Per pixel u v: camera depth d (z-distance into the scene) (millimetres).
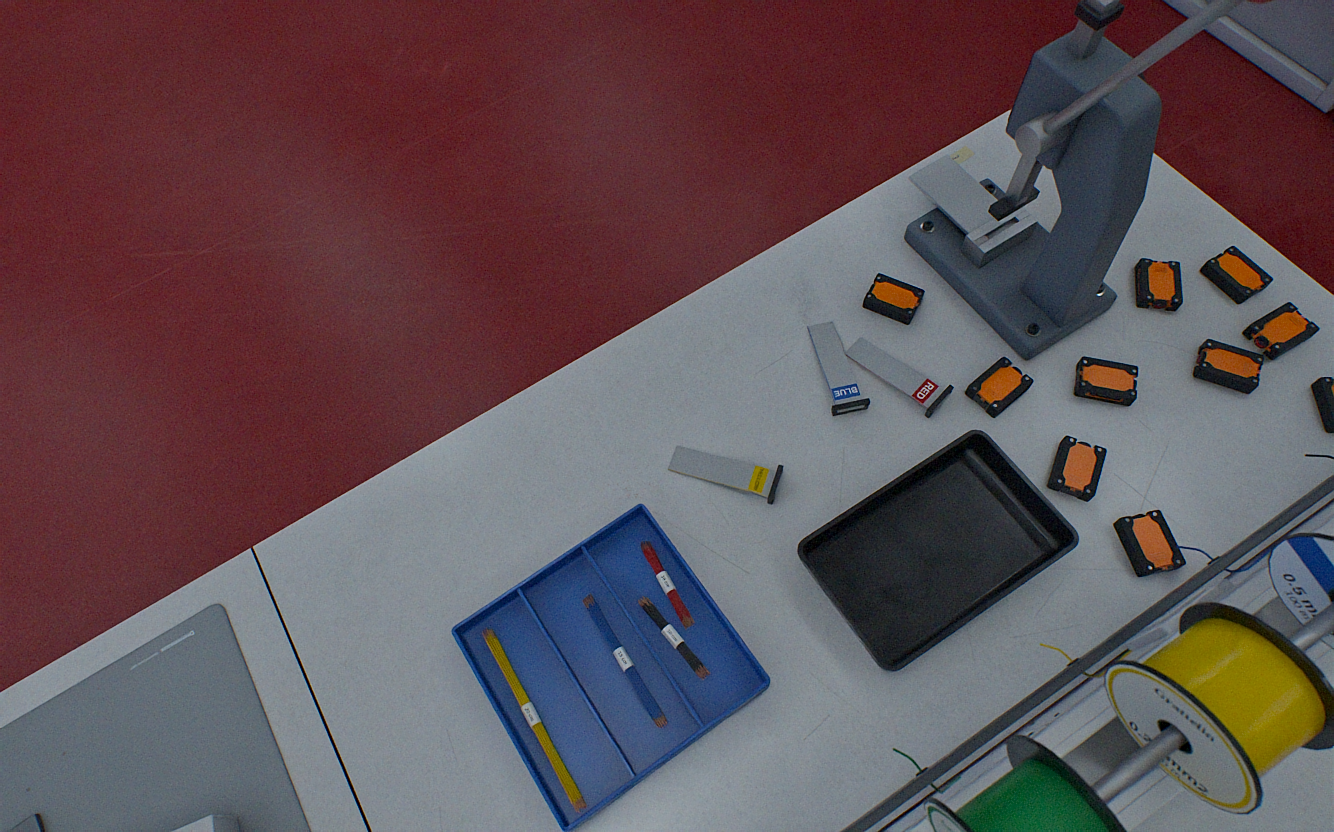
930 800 507
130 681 897
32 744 877
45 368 2208
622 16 2596
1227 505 879
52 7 2860
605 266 2193
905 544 888
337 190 2388
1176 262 990
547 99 2471
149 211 2416
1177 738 513
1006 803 488
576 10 2626
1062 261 888
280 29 2709
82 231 2405
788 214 2215
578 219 2268
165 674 897
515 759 832
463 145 2421
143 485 2032
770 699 835
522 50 2570
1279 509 873
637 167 2329
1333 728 492
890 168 2251
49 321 2274
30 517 2021
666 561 901
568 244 2235
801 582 883
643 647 864
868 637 850
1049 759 490
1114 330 978
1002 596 824
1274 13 2203
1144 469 903
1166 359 957
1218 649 508
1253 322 948
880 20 2493
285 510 1970
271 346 2176
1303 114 2210
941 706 819
